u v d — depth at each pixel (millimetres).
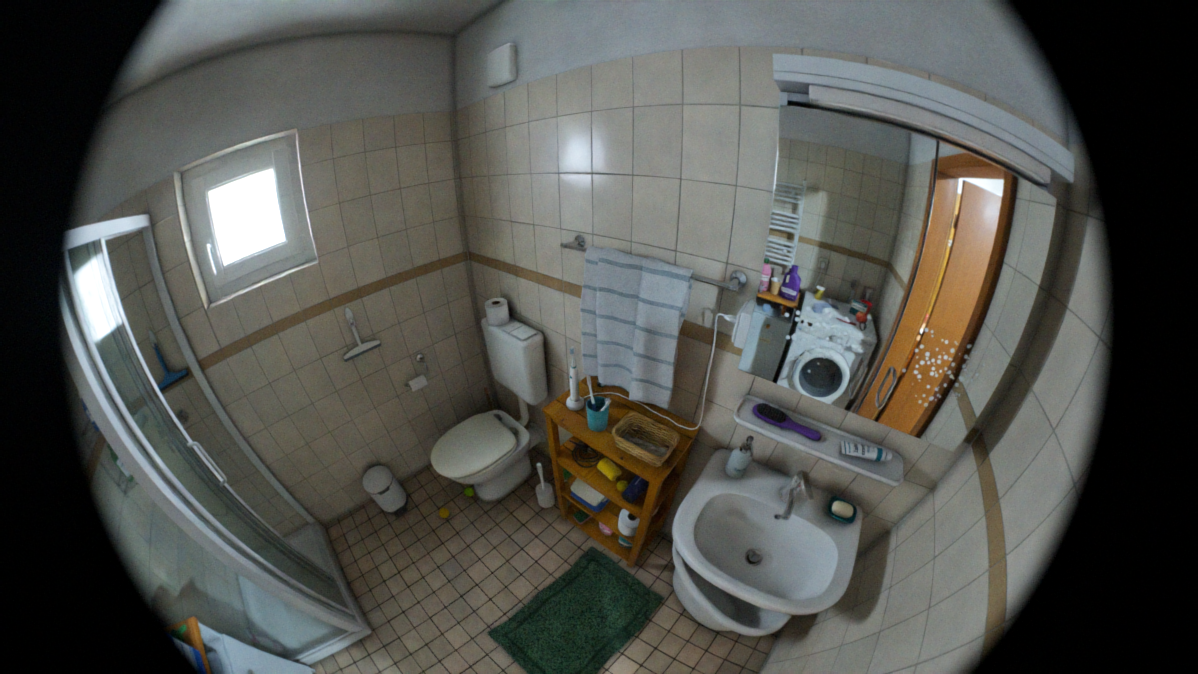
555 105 917
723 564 696
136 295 320
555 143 983
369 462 1448
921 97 201
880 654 202
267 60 520
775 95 513
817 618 612
